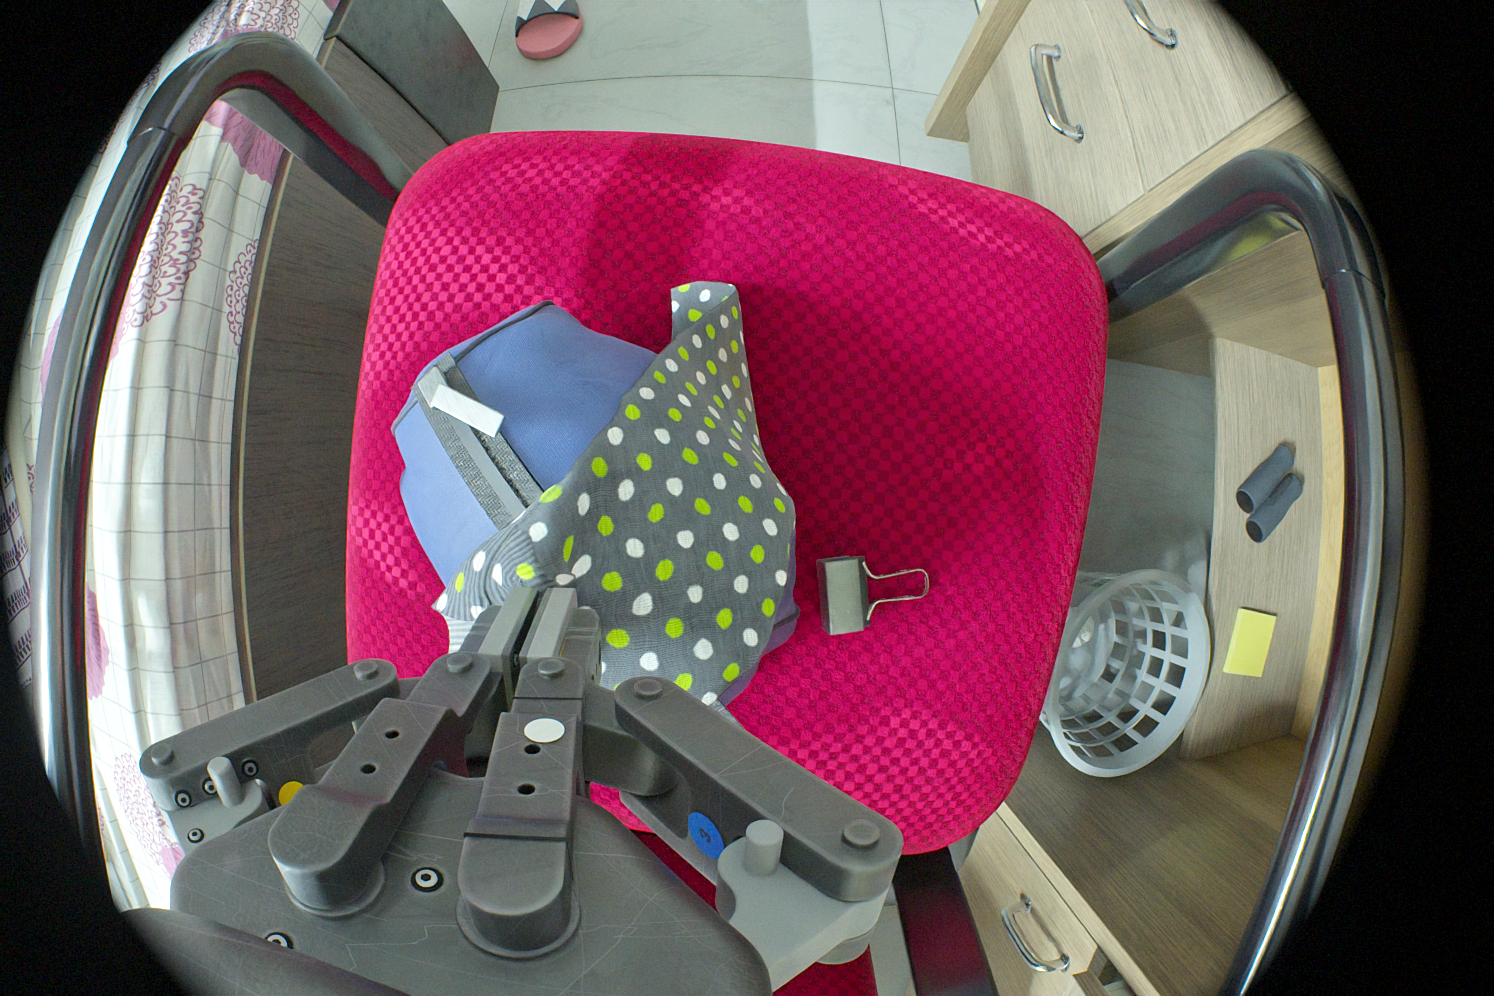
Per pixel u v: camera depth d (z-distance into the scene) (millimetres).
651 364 217
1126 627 777
